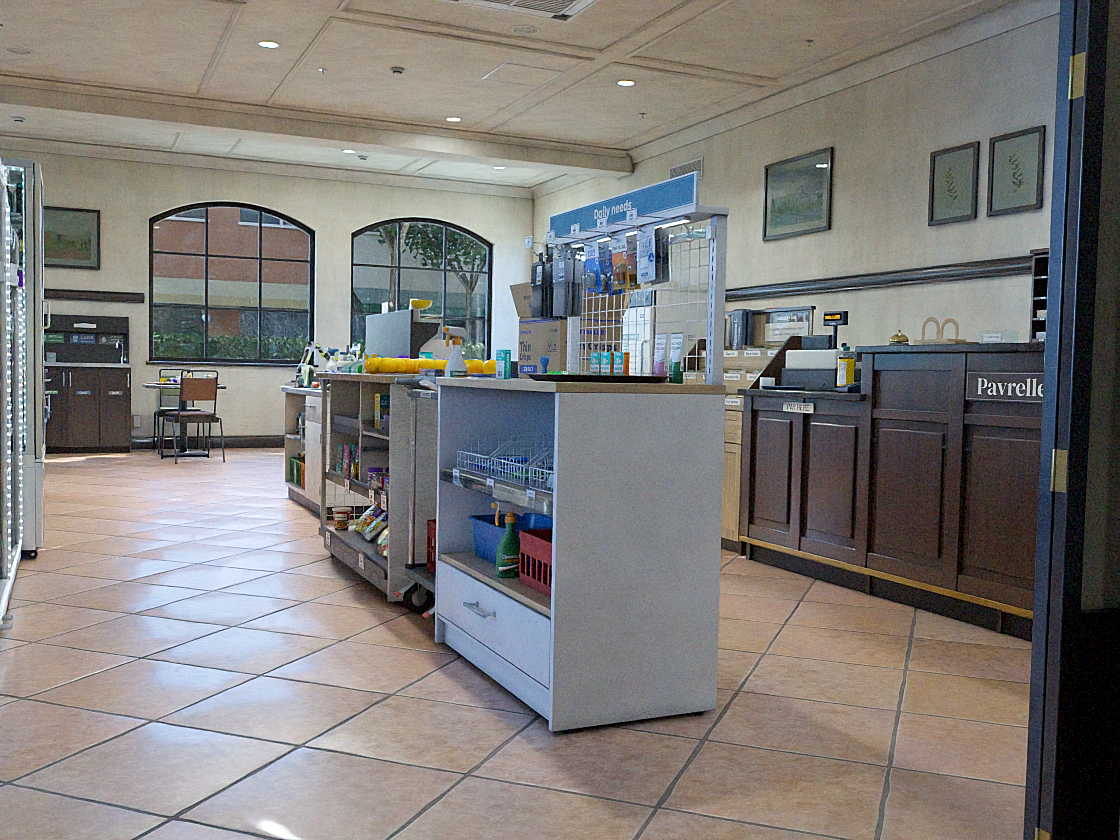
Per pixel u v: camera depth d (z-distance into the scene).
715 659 2.862
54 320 10.925
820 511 4.716
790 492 4.934
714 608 2.851
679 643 2.810
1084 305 1.465
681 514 2.791
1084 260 1.460
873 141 7.562
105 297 11.123
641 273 2.850
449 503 3.501
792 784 2.386
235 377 11.746
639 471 2.730
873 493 4.422
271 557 5.085
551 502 2.685
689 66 7.720
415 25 6.957
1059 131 1.484
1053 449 1.492
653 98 8.678
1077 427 1.473
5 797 2.228
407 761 2.478
